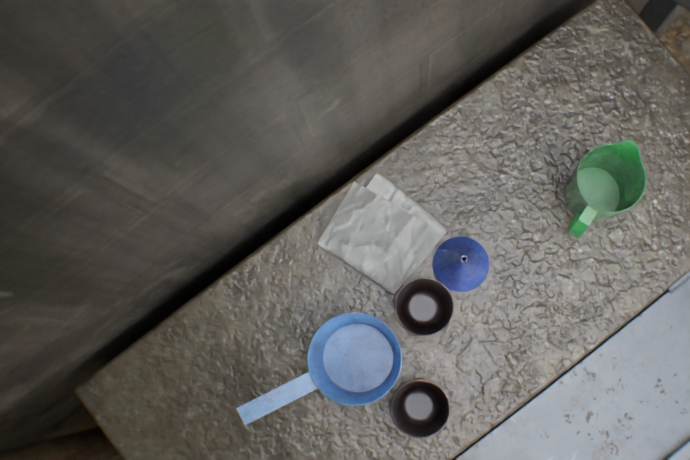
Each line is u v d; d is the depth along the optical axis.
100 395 1.422
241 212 1.317
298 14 0.818
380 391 1.373
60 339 1.232
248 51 0.815
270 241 1.456
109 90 0.690
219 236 1.352
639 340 1.481
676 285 1.482
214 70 0.800
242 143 1.039
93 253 1.011
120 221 0.981
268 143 1.109
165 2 0.631
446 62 1.355
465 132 1.480
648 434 1.461
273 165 1.213
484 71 1.599
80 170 0.785
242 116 0.959
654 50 1.500
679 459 1.441
